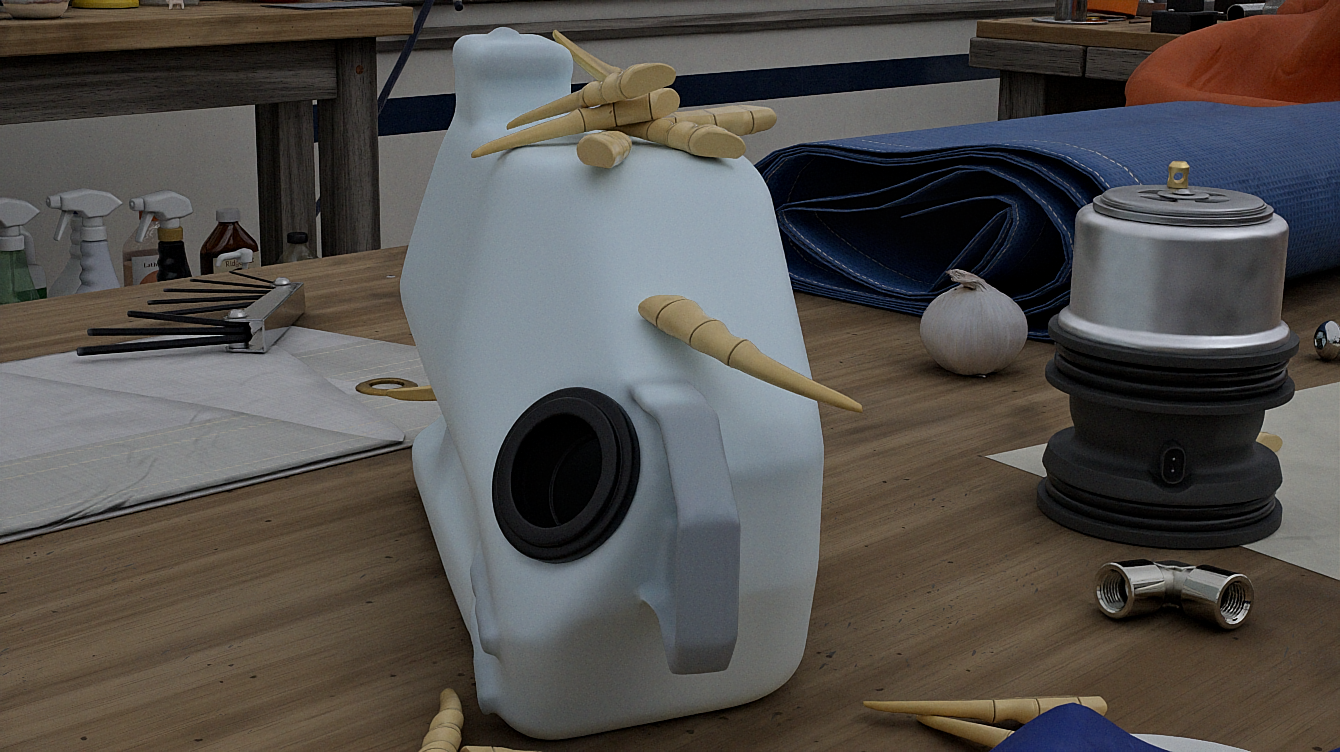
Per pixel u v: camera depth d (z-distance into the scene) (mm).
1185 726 528
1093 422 689
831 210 1070
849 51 4515
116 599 609
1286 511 716
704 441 460
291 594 617
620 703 509
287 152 2873
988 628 597
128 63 2487
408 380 876
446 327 559
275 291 994
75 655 564
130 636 580
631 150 552
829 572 645
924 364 934
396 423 811
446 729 491
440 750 479
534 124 609
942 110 4818
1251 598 599
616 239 517
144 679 548
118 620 592
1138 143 1011
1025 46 1973
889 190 1058
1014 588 633
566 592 487
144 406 818
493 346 526
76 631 583
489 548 510
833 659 571
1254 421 681
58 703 531
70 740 508
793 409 508
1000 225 1007
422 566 644
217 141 3338
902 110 4702
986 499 726
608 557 485
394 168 3625
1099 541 680
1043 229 1009
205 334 923
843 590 628
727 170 547
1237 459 684
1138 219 664
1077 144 990
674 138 551
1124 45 1896
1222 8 2109
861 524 695
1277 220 672
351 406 831
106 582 624
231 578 630
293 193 2894
